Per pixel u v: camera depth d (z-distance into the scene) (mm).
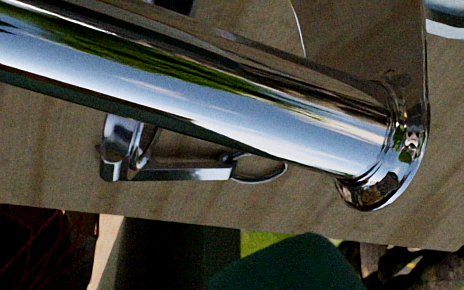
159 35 158
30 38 147
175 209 447
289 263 52
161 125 167
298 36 336
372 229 473
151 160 394
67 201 437
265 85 167
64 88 155
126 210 446
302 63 175
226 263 1003
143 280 1469
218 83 163
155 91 159
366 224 468
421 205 452
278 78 169
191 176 400
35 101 366
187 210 448
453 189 439
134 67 156
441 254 1601
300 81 172
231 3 319
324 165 180
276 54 172
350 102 177
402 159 180
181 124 166
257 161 411
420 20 189
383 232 476
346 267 55
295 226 467
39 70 151
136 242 1596
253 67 167
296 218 459
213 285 54
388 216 461
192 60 160
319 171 184
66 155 401
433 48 345
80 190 428
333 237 479
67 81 154
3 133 385
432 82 363
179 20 163
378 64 198
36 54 149
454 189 439
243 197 439
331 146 176
